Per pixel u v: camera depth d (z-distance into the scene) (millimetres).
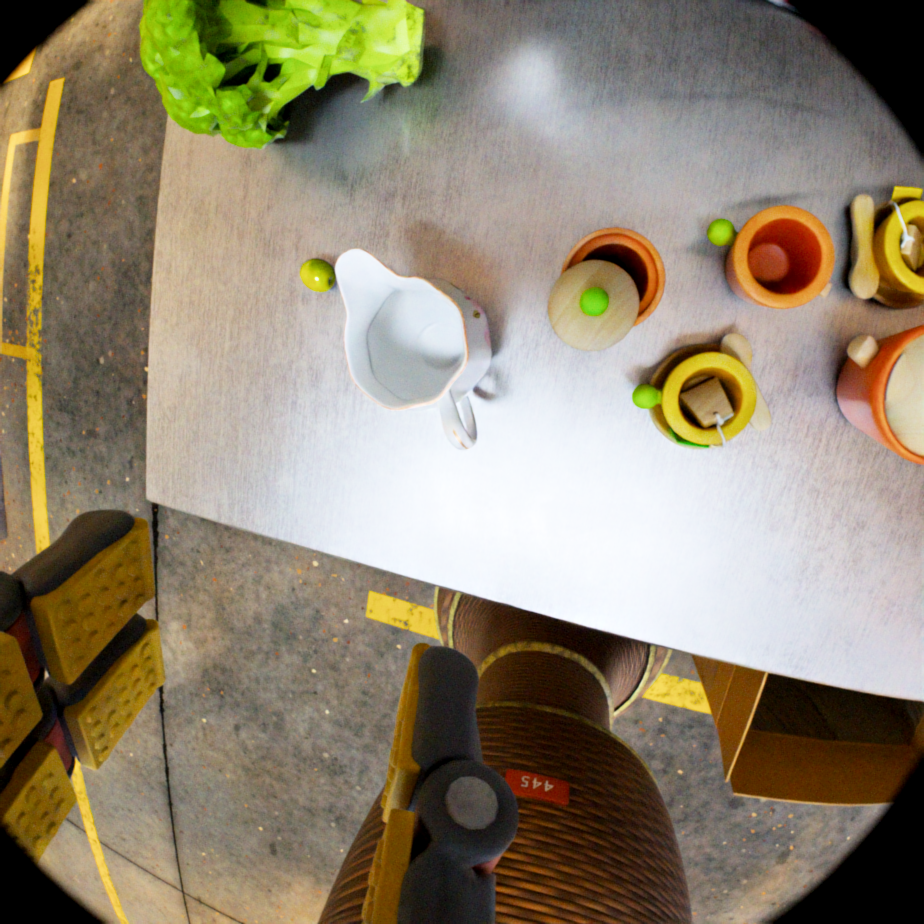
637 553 342
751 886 1217
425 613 1309
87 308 1422
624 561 345
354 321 278
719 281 295
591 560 351
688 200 290
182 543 1491
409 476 376
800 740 767
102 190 1328
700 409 285
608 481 337
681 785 1214
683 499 326
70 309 1442
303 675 1466
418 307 333
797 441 300
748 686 694
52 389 1527
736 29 259
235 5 234
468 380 298
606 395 327
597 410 330
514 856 369
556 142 303
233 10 235
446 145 322
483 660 878
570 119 298
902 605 298
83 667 76
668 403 283
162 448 435
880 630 305
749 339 297
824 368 287
